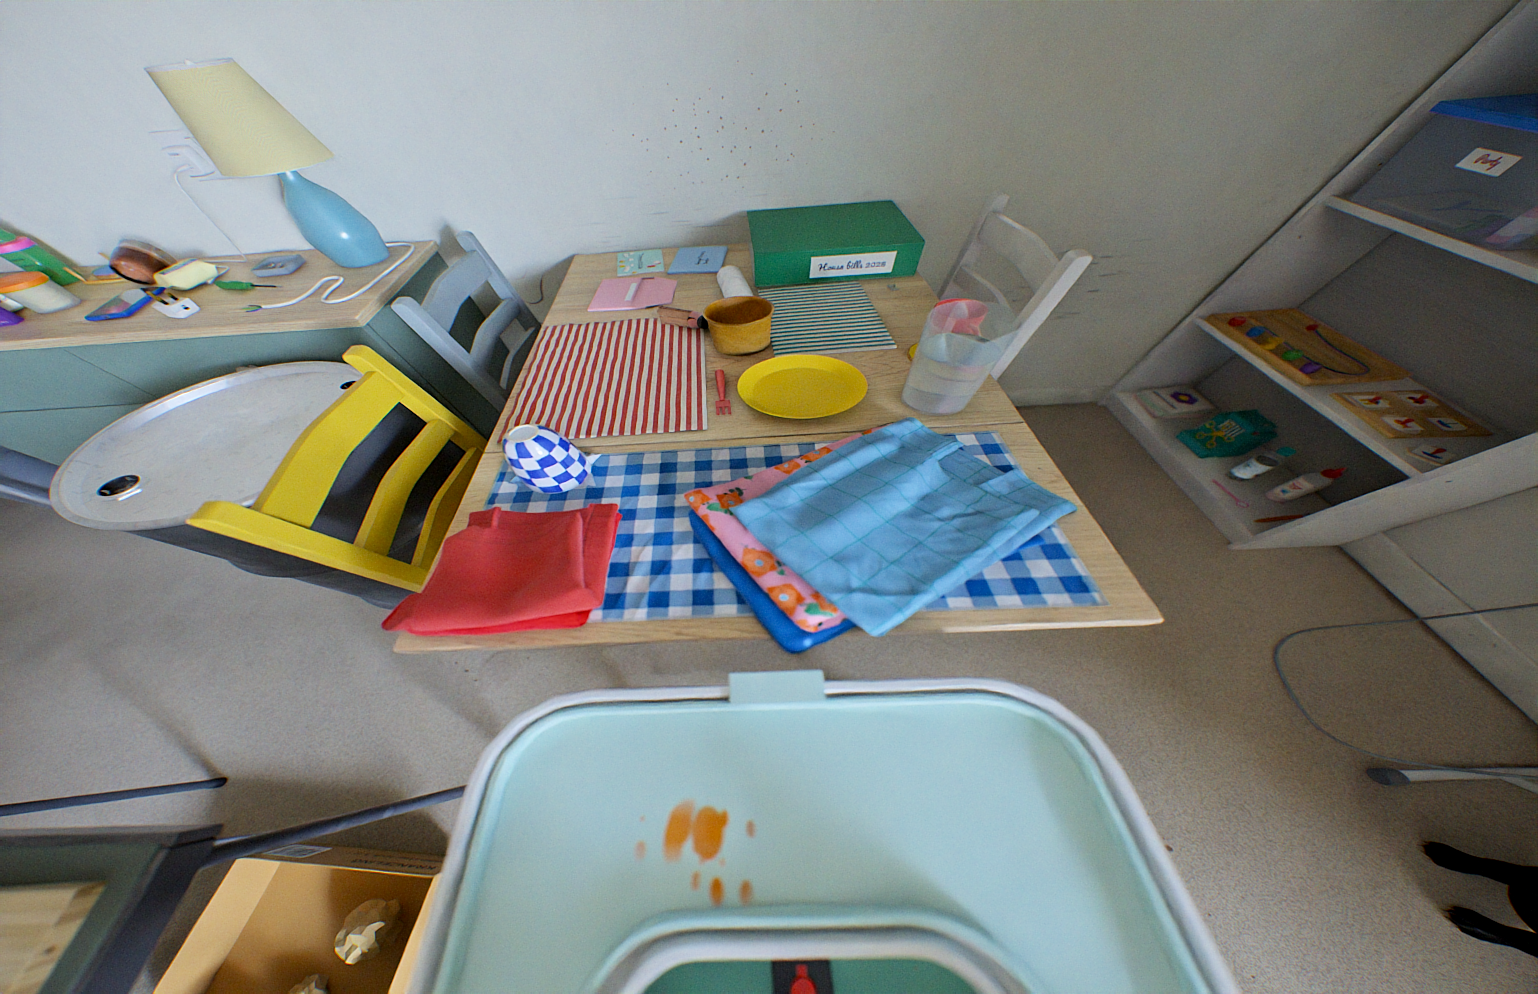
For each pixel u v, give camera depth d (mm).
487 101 786
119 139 820
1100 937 275
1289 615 1077
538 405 666
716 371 681
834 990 365
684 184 918
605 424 630
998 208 834
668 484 549
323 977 769
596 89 775
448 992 273
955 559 427
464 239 857
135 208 929
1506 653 934
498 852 321
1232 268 1137
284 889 856
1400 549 1080
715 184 919
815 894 296
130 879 343
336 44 714
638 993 265
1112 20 716
